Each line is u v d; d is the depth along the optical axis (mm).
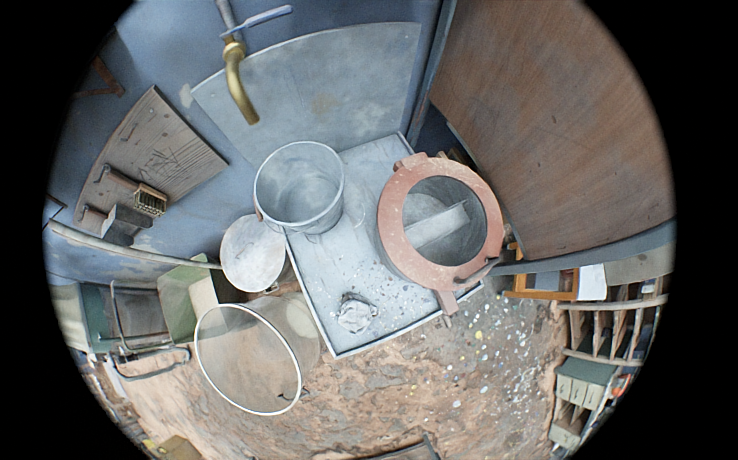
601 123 103
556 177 257
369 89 462
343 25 281
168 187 423
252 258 751
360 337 539
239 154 527
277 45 250
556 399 656
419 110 621
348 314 521
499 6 130
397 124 666
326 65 343
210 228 814
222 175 564
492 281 1187
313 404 973
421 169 386
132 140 212
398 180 380
